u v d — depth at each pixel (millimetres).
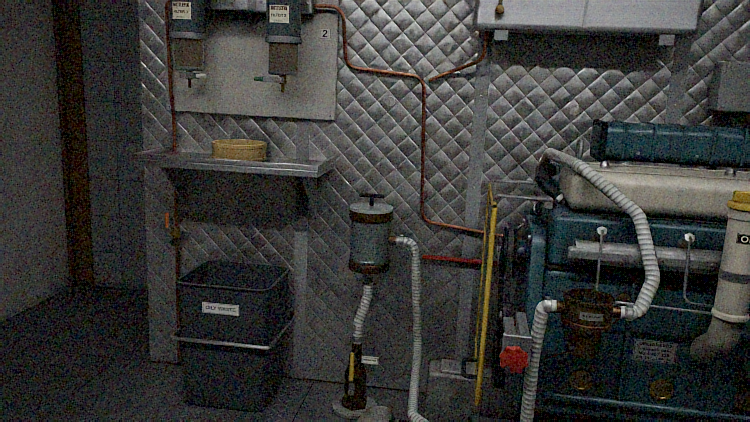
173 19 1884
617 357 1434
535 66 1925
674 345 1408
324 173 2094
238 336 1969
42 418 1944
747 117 1864
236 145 1924
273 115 2063
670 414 1432
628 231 1384
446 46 1954
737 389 1407
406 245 1980
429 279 2112
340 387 2212
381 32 1975
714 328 1287
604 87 1907
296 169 1862
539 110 1949
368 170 2069
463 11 1926
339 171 2085
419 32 1957
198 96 2089
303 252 2159
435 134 2012
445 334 2142
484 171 2012
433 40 1956
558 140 1958
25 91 2681
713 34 1834
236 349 1981
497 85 1953
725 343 1281
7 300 2669
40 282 2866
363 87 2018
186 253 2229
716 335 1286
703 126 1640
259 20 2008
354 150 2063
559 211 1455
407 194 2065
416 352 1989
